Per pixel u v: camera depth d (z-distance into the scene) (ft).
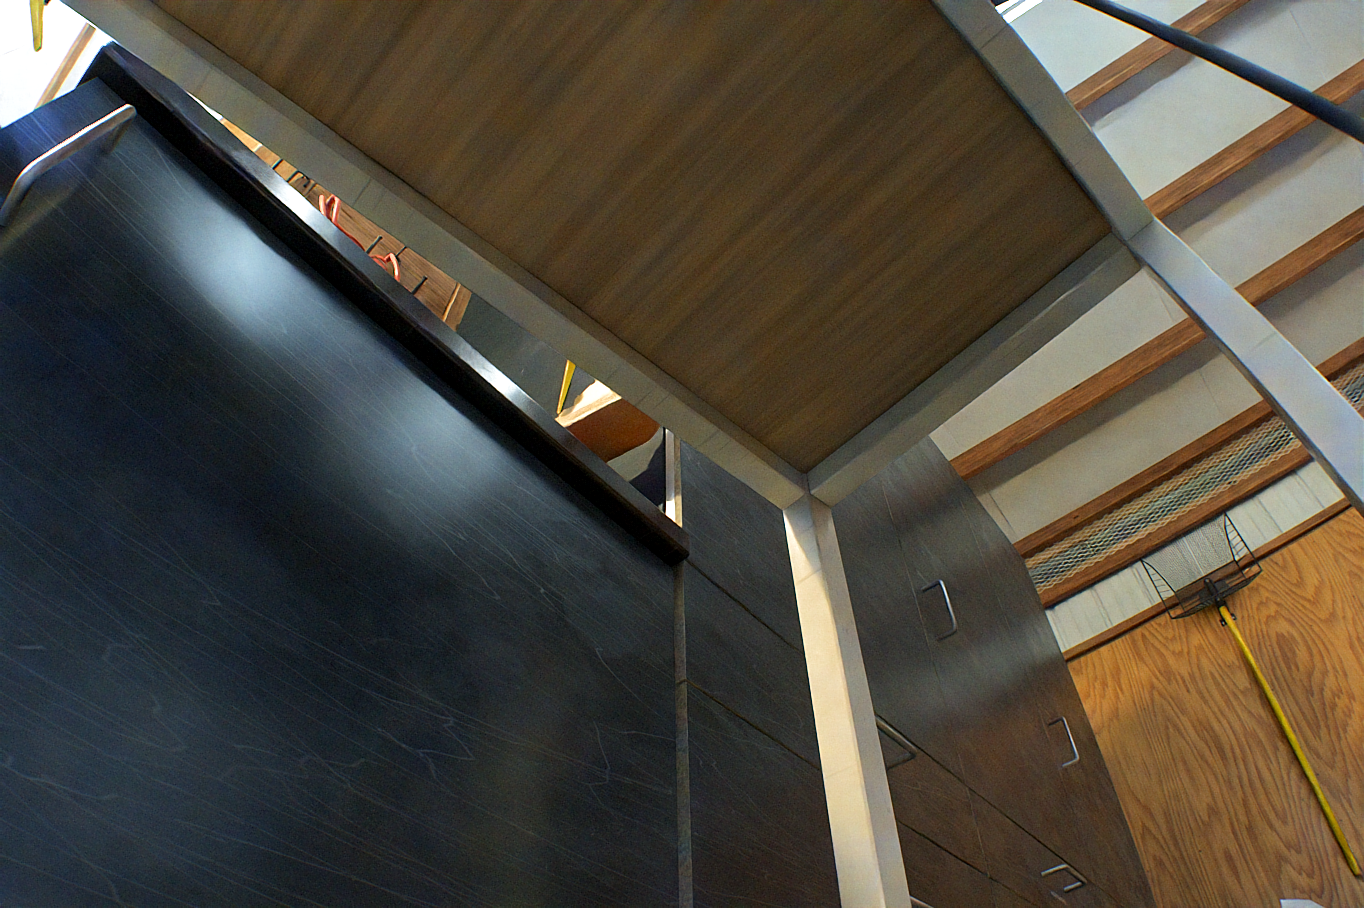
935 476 6.463
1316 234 11.033
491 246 1.668
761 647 2.474
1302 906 6.658
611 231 1.673
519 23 1.405
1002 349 1.776
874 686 3.048
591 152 1.567
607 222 1.661
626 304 1.780
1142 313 12.094
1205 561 11.782
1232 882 8.310
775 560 2.920
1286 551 10.368
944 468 7.043
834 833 1.391
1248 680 9.712
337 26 1.383
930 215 1.665
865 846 1.326
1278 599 10.060
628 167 1.589
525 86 1.480
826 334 1.840
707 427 1.888
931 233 1.691
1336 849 7.705
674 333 1.828
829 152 1.579
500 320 5.188
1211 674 10.128
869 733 1.532
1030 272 1.749
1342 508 10.079
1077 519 13.392
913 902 2.092
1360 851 7.500
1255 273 11.480
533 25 1.409
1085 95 10.627
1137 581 12.435
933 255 1.722
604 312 1.790
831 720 1.554
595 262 1.716
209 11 1.339
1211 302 1.366
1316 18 9.786
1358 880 7.325
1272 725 9.136
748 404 1.953
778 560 2.942
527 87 1.481
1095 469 13.246
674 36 1.433
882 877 1.276
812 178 1.613
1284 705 9.175
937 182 1.620
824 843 2.140
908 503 5.146
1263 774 8.850
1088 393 12.457
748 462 1.955
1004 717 4.391
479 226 1.654
